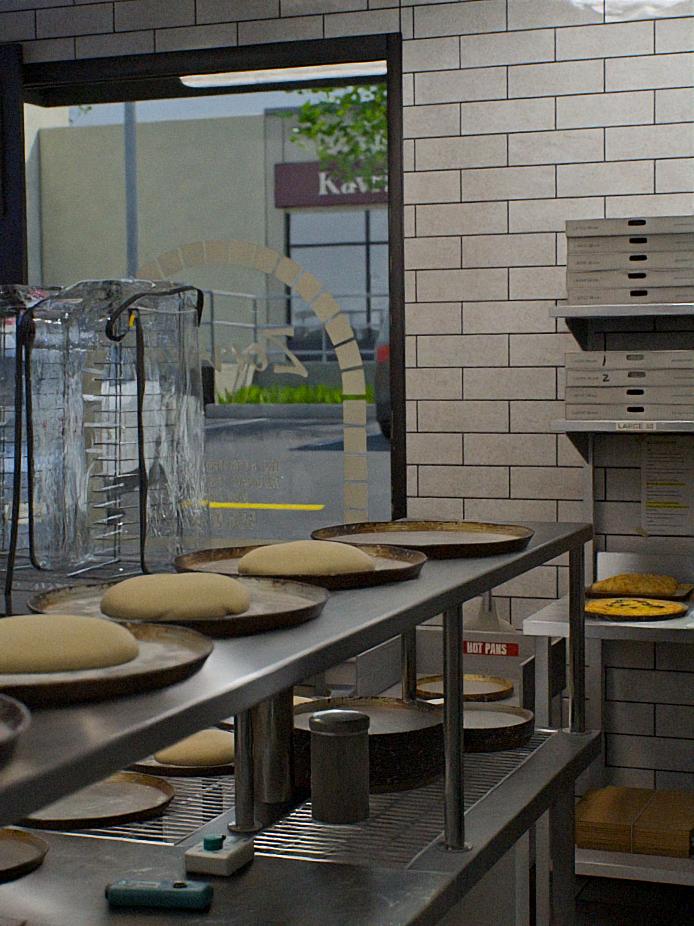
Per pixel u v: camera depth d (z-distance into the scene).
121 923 2.135
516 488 5.245
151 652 1.827
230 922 2.133
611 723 5.185
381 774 2.731
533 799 2.709
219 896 2.236
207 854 2.323
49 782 1.338
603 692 5.136
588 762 3.079
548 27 5.117
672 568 5.056
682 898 4.956
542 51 5.127
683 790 5.118
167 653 1.820
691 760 5.103
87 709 1.552
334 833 3.620
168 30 5.571
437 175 5.271
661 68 5.002
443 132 5.255
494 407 5.253
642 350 5.076
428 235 5.294
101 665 1.734
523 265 5.191
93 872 2.346
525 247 5.185
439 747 2.794
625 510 5.126
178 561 2.522
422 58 5.264
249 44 5.472
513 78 5.165
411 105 5.289
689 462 5.045
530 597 5.254
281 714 2.690
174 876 2.324
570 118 5.110
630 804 4.768
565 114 5.114
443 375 5.306
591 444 5.087
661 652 5.115
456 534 2.956
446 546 2.655
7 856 2.416
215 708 1.624
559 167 5.132
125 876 2.326
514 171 5.182
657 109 5.014
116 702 1.582
